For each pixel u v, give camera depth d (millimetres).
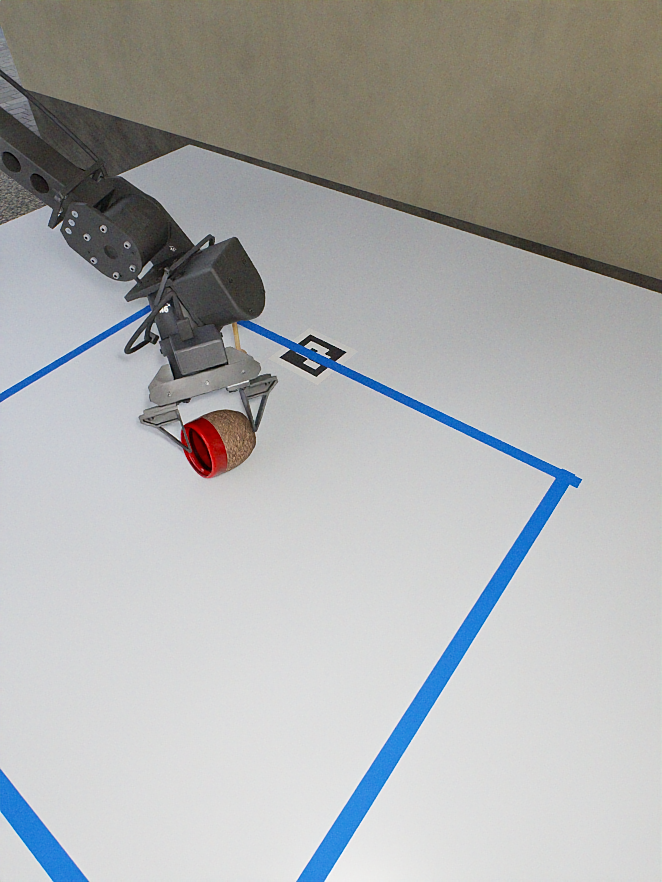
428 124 1853
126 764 447
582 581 547
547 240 1845
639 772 437
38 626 526
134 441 682
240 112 2290
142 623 526
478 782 434
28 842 413
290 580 553
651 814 418
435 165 1923
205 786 436
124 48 2463
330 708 472
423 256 959
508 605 531
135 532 594
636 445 663
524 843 408
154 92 2512
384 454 661
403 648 506
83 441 684
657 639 507
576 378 744
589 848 405
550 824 415
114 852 409
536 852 404
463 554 569
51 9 2591
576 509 604
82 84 2773
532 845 407
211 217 1069
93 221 502
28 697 483
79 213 500
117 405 725
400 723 463
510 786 432
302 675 491
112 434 691
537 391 729
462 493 621
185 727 464
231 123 2352
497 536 583
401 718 466
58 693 485
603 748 448
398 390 735
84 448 676
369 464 651
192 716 470
